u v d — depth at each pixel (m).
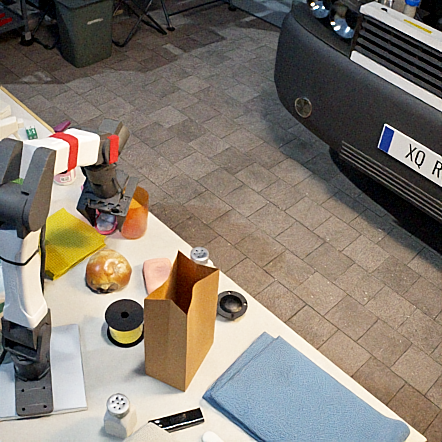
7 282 0.908
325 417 1.030
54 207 1.402
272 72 3.473
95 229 1.346
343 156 2.301
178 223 2.495
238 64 3.514
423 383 1.997
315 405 1.047
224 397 1.046
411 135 2.014
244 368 1.093
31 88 3.191
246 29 3.881
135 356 1.122
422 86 1.934
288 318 2.175
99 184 1.142
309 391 1.067
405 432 0.994
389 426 1.007
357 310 2.221
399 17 1.947
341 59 2.144
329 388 1.072
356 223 2.572
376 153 2.183
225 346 1.153
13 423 0.996
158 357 1.038
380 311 2.224
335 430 1.012
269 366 1.101
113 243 1.331
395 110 2.023
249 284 2.281
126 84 3.268
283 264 2.368
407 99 1.982
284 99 2.544
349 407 1.044
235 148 2.898
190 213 2.544
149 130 2.960
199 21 3.924
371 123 2.132
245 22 3.963
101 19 3.244
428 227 2.587
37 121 1.619
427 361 2.066
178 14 3.989
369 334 2.143
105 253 1.227
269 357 1.115
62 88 3.205
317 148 2.949
